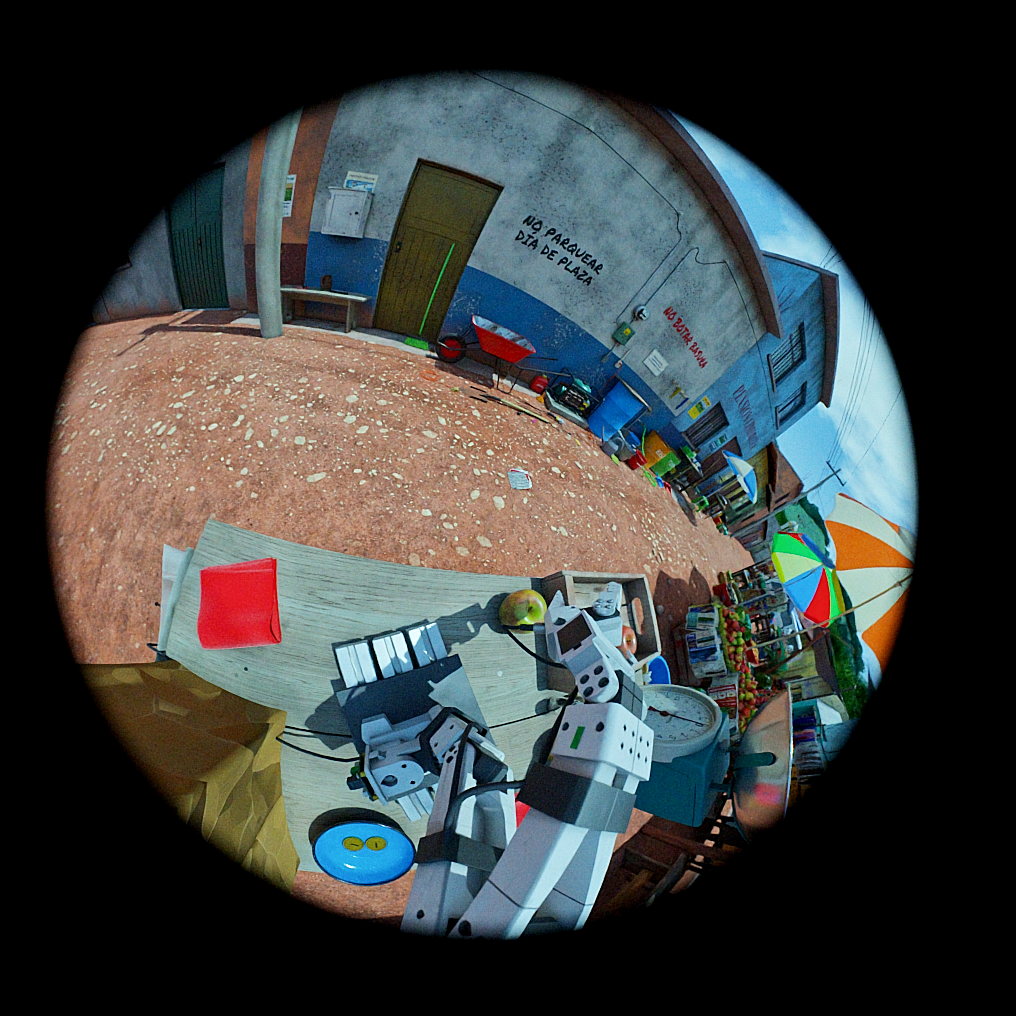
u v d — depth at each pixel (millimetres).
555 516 1623
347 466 1104
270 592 203
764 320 1078
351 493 1044
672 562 2264
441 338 1968
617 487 2422
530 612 307
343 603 250
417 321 2124
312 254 1106
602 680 86
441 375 2031
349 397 1359
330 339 1659
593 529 1759
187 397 690
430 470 1342
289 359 1300
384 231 1117
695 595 2206
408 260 1473
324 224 820
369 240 1166
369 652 206
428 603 303
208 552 176
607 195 712
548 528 1524
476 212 1071
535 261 1485
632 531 2083
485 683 268
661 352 2163
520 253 1421
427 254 1438
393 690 188
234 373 973
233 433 829
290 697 153
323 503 949
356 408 1344
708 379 2295
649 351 2197
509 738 228
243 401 937
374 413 1392
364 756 112
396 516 1096
